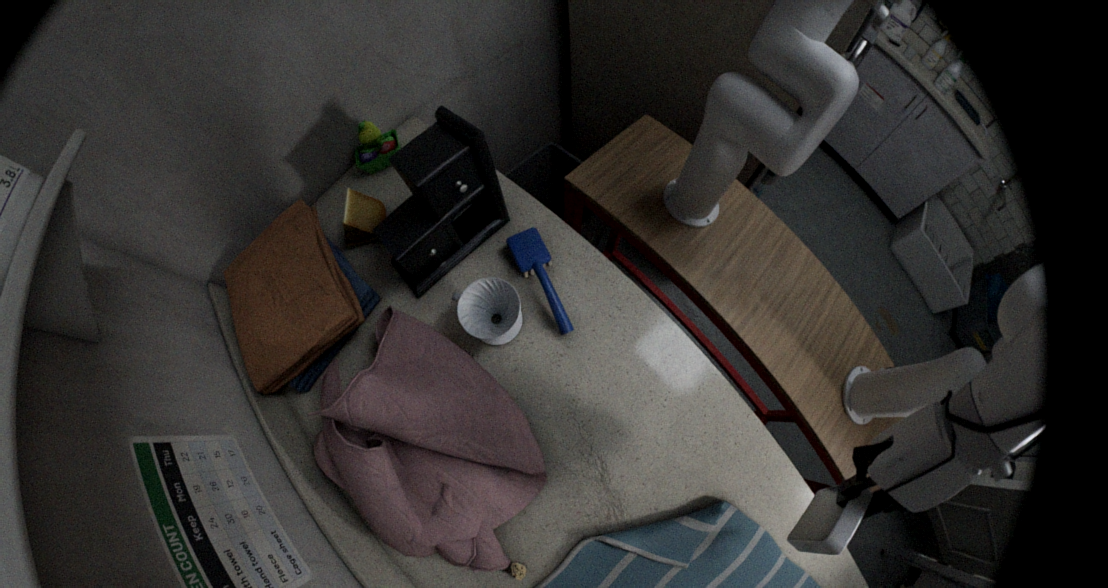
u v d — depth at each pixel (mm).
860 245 1145
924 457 120
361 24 440
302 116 532
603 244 1474
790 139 262
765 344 498
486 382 487
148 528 222
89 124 207
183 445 347
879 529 865
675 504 459
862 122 860
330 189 724
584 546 471
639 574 445
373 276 644
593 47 685
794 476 413
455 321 589
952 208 676
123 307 362
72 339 237
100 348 283
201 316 566
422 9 482
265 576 319
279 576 337
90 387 241
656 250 573
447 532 447
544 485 492
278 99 464
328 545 461
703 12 375
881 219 1111
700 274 547
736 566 406
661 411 492
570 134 1239
